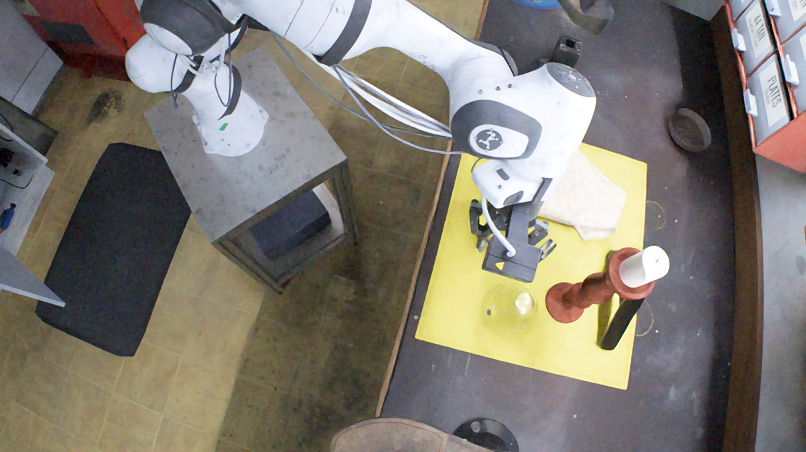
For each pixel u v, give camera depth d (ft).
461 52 1.788
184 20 1.338
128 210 5.534
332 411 4.831
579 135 1.626
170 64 2.252
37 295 4.166
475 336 2.340
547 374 2.284
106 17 5.029
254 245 4.948
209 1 1.342
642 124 2.870
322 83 6.333
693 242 2.579
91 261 5.270
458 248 2.504
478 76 1.665
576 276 2.472
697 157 2.804
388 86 6.349
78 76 6.339
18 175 5.180
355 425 1.464
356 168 5.870
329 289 5.309
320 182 3.455
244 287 5.274
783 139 1.706
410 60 6.534
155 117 3.460
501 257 1.744
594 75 2.996
